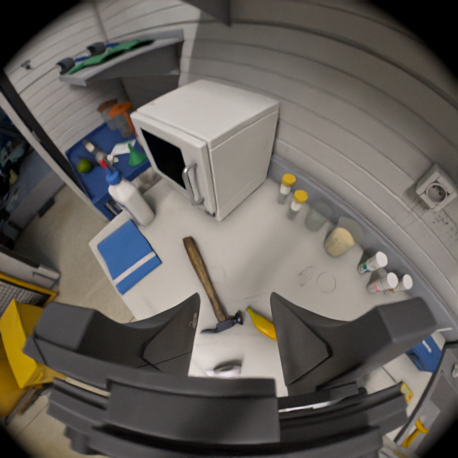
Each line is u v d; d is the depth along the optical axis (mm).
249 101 336
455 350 313
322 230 520
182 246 517
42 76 424
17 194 1583
